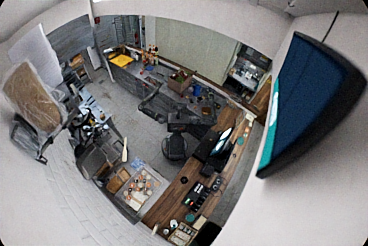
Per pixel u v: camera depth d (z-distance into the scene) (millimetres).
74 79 2137
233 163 1527
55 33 600
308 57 144
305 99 142
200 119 1629
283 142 183
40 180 279
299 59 198
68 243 162
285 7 450
